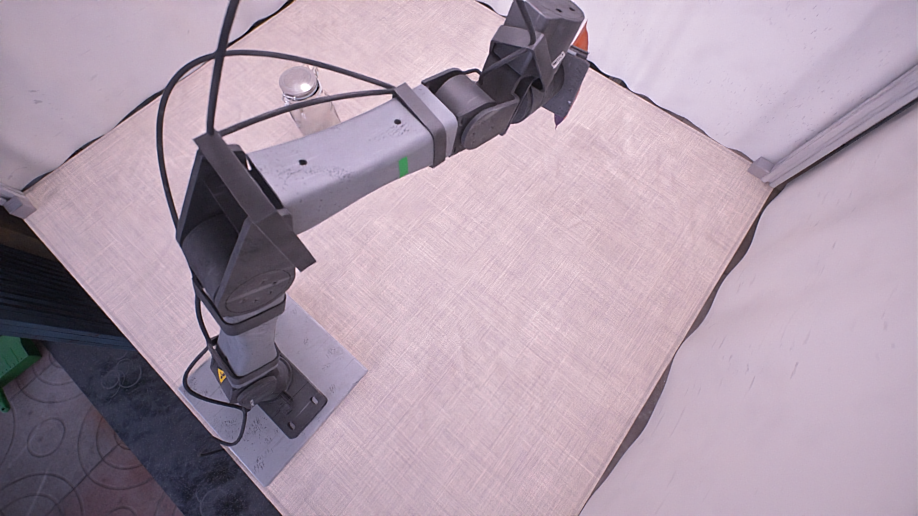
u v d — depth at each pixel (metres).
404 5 0.954
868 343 0.345
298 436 0.589
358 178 0.307
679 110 0.830
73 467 1.212
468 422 0.613
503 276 0.702
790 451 0.346
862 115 0.589
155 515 1.168
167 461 1.220
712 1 0.644
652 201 0.761
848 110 0.626
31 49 0.647
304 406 0.595
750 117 0.732
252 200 0.256
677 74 0.769
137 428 1.253
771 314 0.498
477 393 0.629
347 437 0.603
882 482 0.263
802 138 0.700
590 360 0.649
